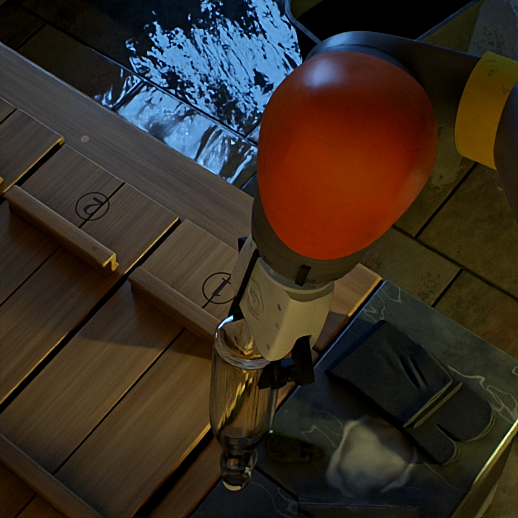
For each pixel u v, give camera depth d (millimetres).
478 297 2045
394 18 2242
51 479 1314
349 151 685
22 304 1490
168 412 1386
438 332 1433
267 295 890
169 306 1433
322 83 695
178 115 2343
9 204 1575
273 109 730
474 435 1342
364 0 2138
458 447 1341
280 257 811
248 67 2401
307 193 719
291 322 877
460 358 1410
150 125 2334
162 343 1441
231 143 2291
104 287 1495
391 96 693
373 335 1416
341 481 1333
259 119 2320
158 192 1593
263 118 755
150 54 2446
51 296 1494
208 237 1526
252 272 911
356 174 693
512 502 1830
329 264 802
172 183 1599
